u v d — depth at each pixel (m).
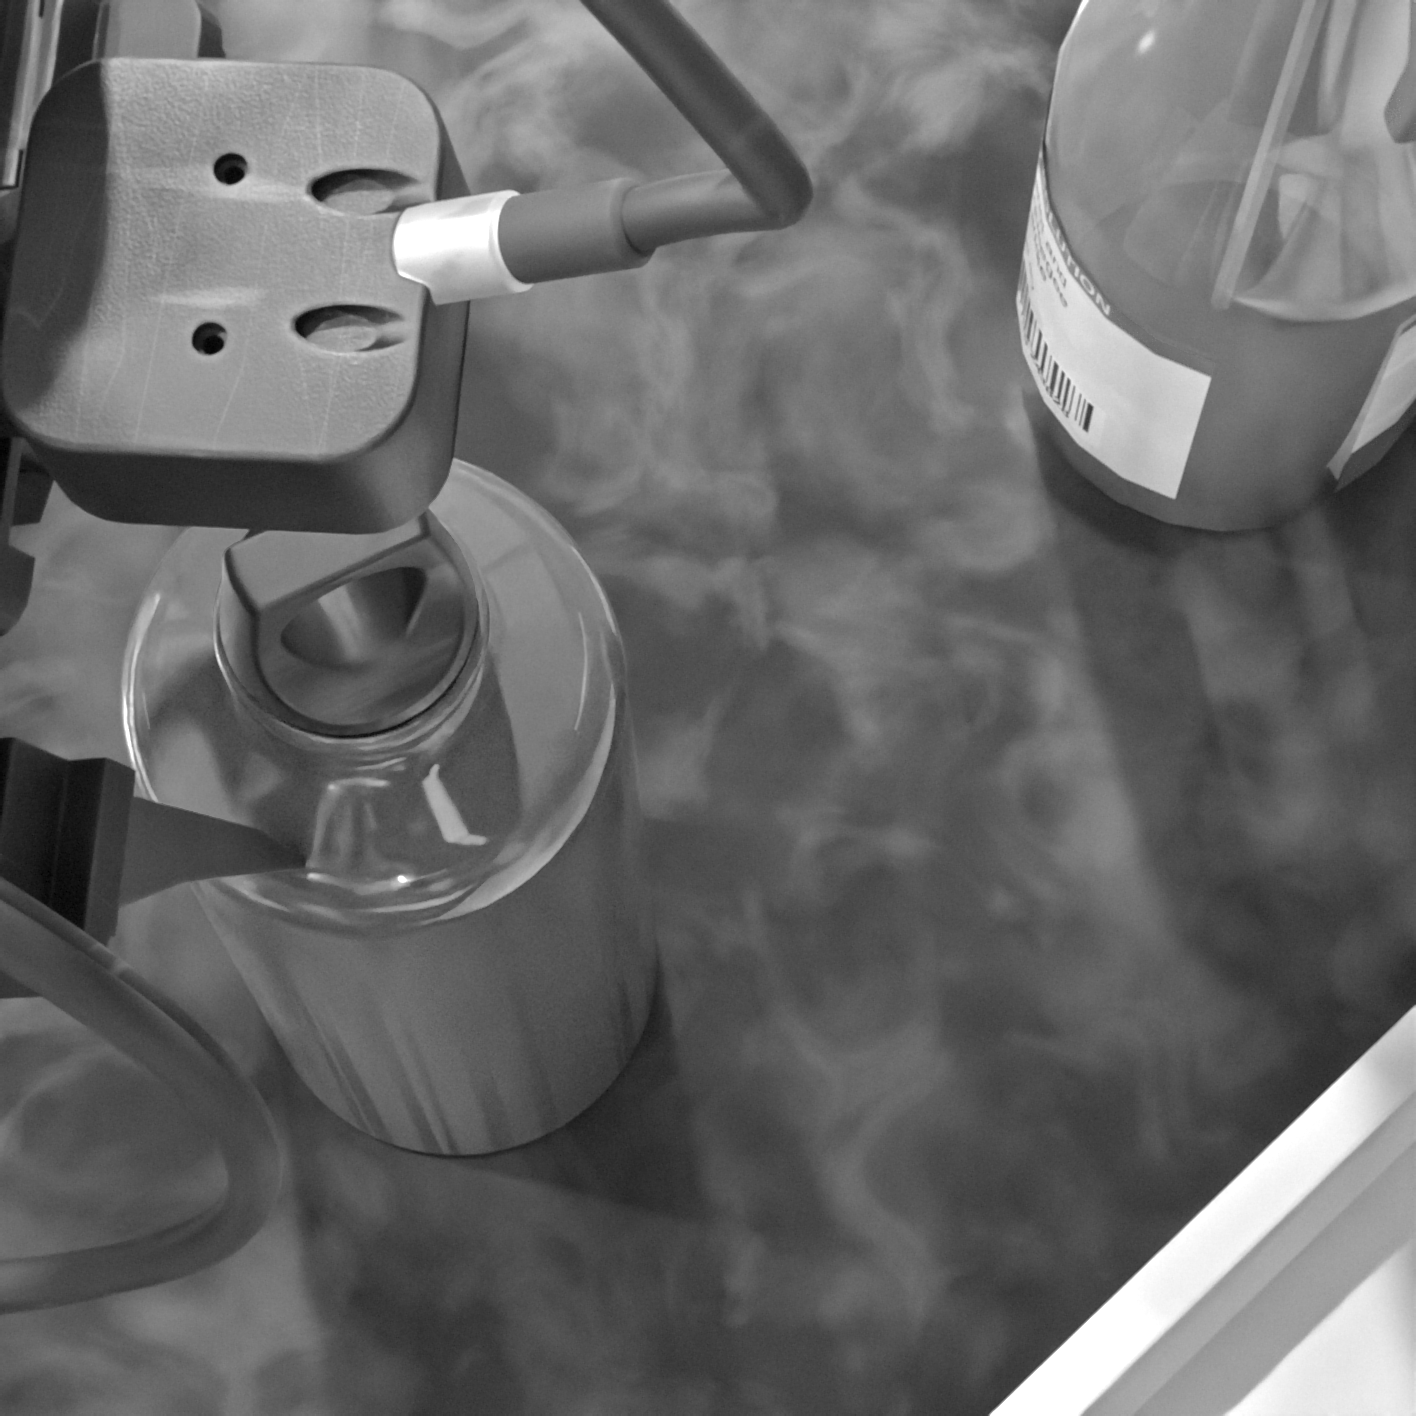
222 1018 0.793
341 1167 0.785
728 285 0.832
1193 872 0.799
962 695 0.809
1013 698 0.808
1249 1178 0.755
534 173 0.839
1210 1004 0.792
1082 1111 0.787
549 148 0.840
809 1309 0.777
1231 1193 0.754
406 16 0.848
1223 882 0.798
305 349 0.449
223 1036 0.792
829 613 0.813
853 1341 0.775
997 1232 0.781
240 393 0.448
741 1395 0.773
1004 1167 0.784
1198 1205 0.782
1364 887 0.798
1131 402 0.763
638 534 0.818
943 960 0.795
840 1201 0.782
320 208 0.453
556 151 0.840
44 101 0.460
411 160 0.454
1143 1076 0.788
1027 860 0.800
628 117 0.842
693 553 0.817
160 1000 0.485
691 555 0.817
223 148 0.456
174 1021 0.487
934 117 0.841
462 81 0.844
